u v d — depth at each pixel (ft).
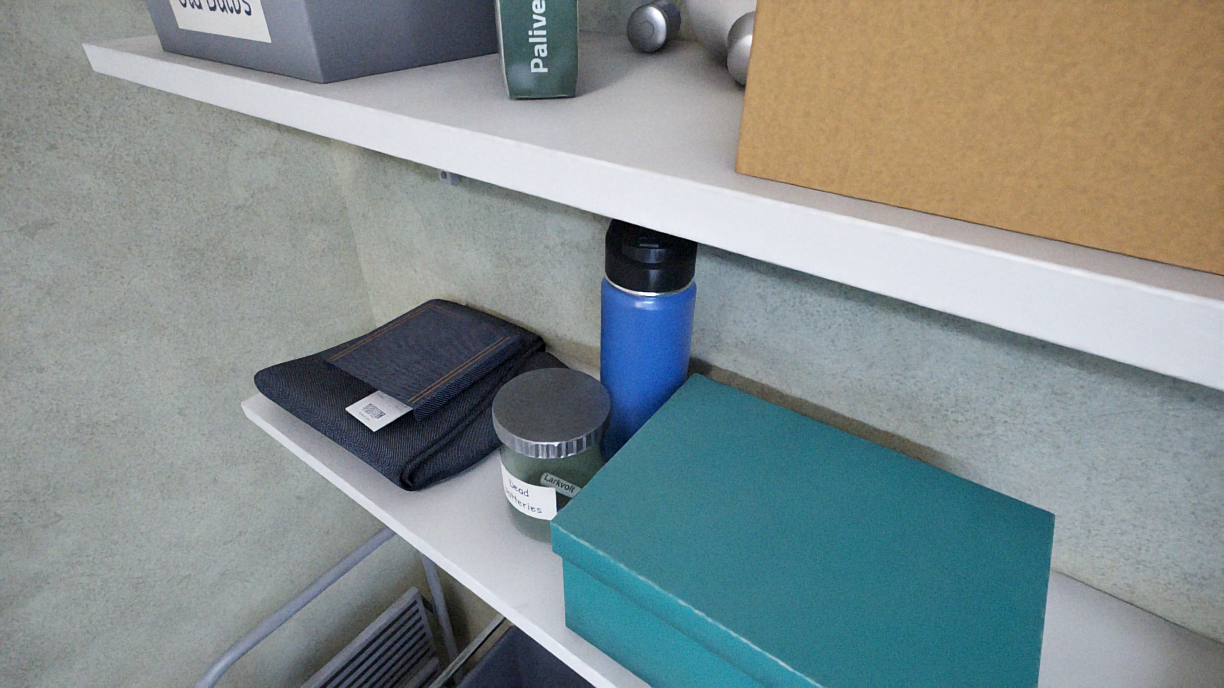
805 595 1.008
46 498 2.151
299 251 2.604
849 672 0.903
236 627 3.019
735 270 1.630
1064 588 1.423
